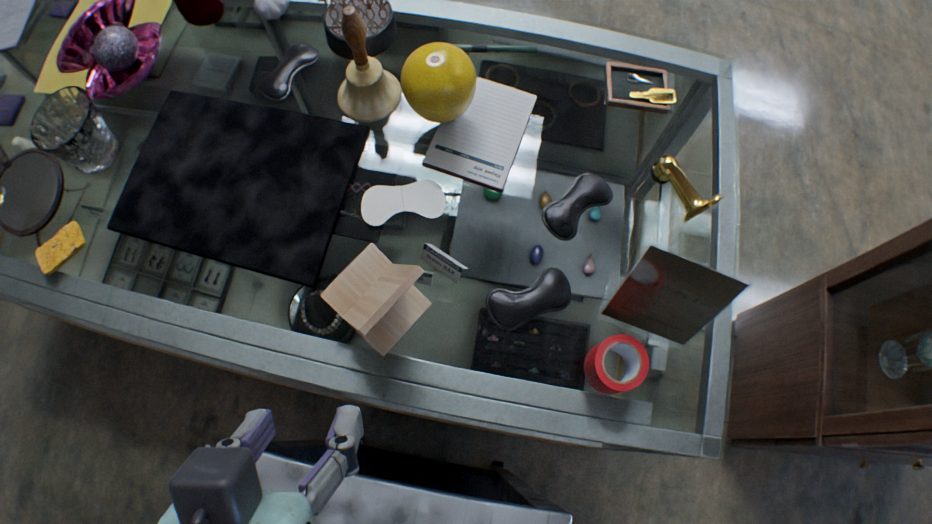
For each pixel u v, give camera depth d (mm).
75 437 1422
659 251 465
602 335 1041
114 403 1459
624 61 733
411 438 1455
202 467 161
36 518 1339
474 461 1439
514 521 582
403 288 468
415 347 1030
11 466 1382
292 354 587
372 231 851
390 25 670
